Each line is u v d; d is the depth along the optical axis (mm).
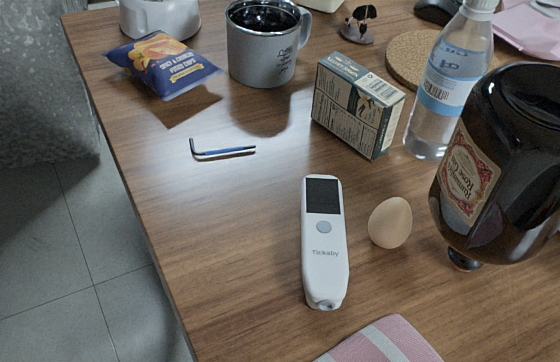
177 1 736
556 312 497
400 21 872
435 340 466
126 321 1249
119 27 787
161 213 542
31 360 1165
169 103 670
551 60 823
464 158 401
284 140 638
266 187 581
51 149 1518
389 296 495
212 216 545
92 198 1508
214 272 497
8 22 1221
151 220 535
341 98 602
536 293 511
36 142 1485
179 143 619
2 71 1303
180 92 647
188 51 677
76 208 1477
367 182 599
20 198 1486
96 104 657
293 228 543
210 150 615
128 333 1228
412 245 540
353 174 606
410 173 616
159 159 598
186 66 663
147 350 1203
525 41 796
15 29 1237
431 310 488
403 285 505
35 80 1346
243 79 702
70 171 1574
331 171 607
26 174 1552
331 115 634
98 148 1565
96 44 750
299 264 512
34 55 1297
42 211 1460
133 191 560
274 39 651
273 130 650
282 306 478
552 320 491
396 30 850
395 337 450
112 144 609
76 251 1376
